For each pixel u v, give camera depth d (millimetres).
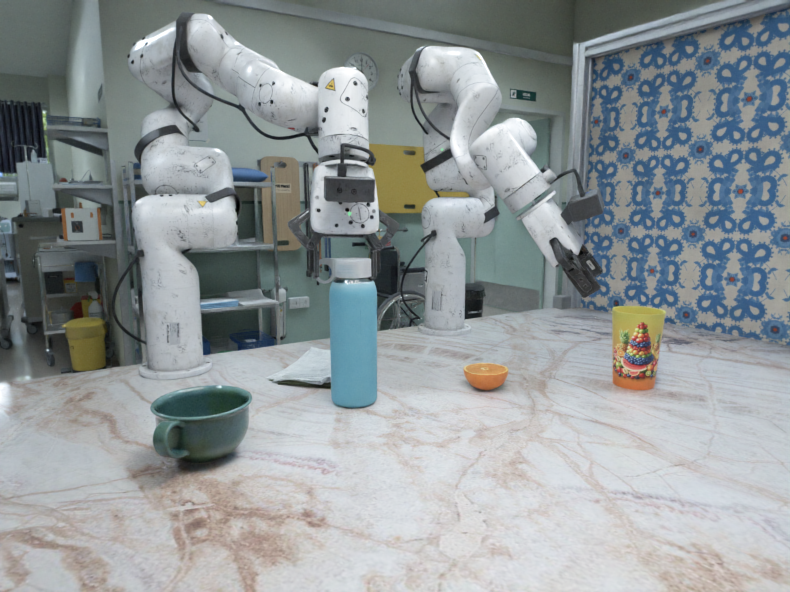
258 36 4008
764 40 1184
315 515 539
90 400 859
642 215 1458
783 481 603
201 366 1005
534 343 1214
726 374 988
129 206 3733
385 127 4628
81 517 535
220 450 628
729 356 1107
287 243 4333
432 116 1272
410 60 1150
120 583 441
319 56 4258
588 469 633
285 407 829
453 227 1260
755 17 1194
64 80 9063
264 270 4268
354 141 805
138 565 464
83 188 3628
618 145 1500
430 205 1262
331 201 751
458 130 1040
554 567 461
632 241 1489
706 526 519
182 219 942
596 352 1139
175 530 514
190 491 584
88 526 520
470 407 828
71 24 6290
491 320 1458
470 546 490
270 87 818
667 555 476
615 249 1535
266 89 822
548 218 871
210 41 949
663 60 1374
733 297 1283
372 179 752
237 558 473
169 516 537
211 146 3948
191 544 493
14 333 5361
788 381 948
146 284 957
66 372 3983
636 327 885
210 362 1030
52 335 4807
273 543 494
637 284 1487
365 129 823
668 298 1417
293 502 563
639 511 545
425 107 4798
